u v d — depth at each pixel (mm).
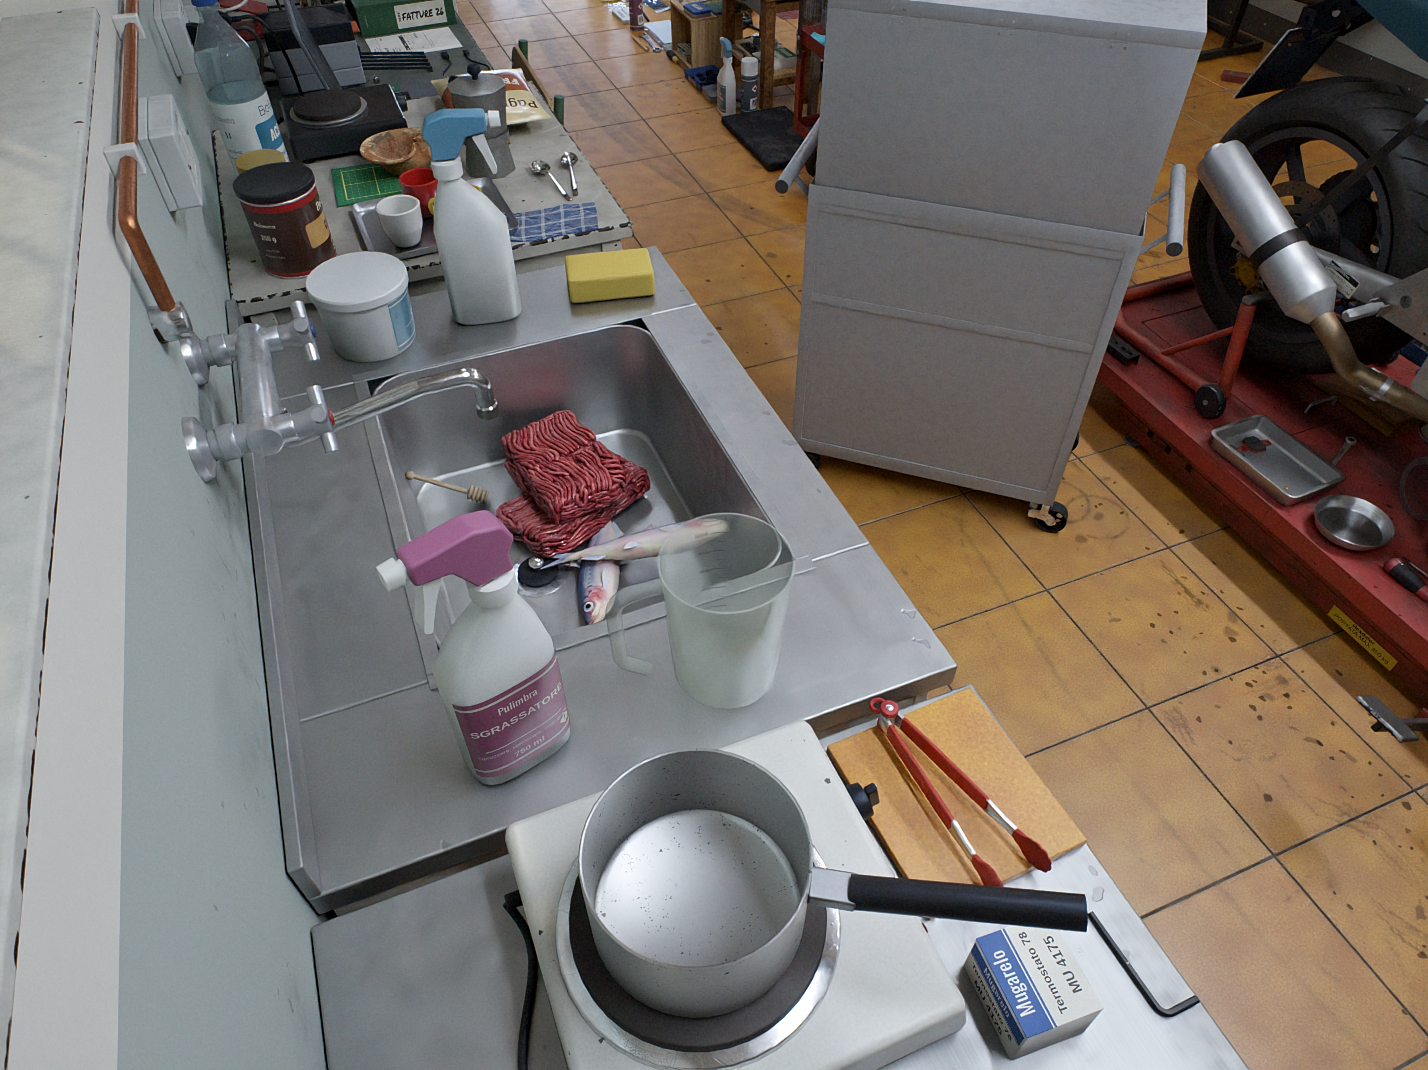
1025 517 2303
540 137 1681
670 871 691
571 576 1228
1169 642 2043
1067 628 2070
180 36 1432
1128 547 2234
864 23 1647
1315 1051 1493
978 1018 702
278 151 1406
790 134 3702
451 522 668
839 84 1730
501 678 743
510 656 738
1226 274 2339
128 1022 410
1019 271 1856
